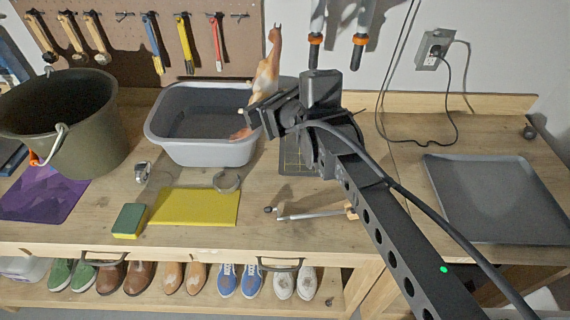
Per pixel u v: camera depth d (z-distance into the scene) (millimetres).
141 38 956
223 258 883
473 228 807
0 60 967
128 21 916
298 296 1336
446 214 816
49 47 949
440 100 1102
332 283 1375
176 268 1359
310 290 1307
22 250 893
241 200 872
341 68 1041
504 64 1009
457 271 1100
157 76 1060
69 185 903
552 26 910
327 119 408
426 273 230
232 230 805
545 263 769
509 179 924
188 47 931
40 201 863
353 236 794
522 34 931
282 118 517
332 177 390
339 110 431
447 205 858
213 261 902
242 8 876
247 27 918
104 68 1043
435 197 881
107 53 959
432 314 210
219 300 1323
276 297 1332
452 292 216
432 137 1058
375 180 327
